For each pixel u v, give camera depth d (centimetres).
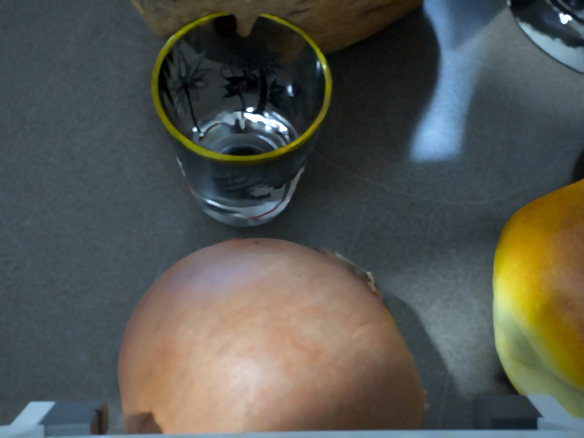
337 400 21.1
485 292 30.2
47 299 29.5
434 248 30.8
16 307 29.3
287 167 26.9
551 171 32.3
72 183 31.4
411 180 31.9
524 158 32.5
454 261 30.6
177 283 22.8
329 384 21.0
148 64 33.6
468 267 30.5
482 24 35.0
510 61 34.3
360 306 22.5
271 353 21.0
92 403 19.7
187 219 30.9
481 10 35.3
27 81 33.1
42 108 32.6
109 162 31.8
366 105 33.2
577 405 27.1
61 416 19.0
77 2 34.7
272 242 23.9
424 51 34.4
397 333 22.9
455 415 28.3
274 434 15.0
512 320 27.4
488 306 30.0
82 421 18.7
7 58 33.5
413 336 29.4
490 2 35.5
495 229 31.2
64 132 32.2
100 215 30.9
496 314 28.4
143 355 22.2
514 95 33.6
